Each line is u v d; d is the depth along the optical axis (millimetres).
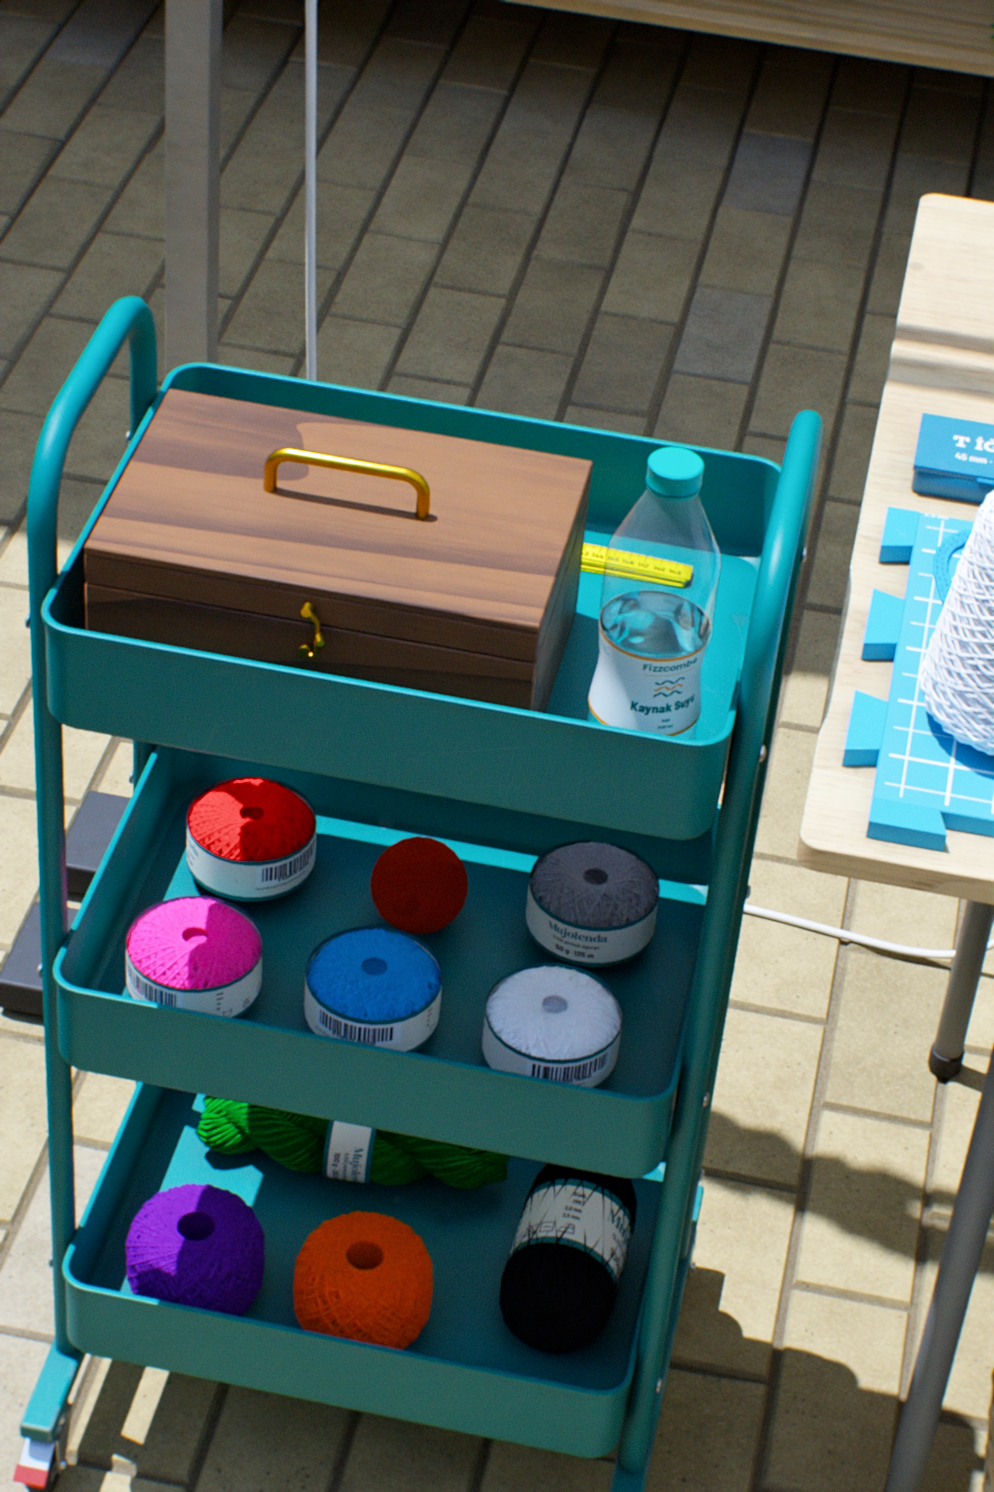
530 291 3506
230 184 3650
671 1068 1946
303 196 3641
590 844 2018
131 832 2010
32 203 3580
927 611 1768
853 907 2719
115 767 2790
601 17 4075
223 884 2016
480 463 1771
